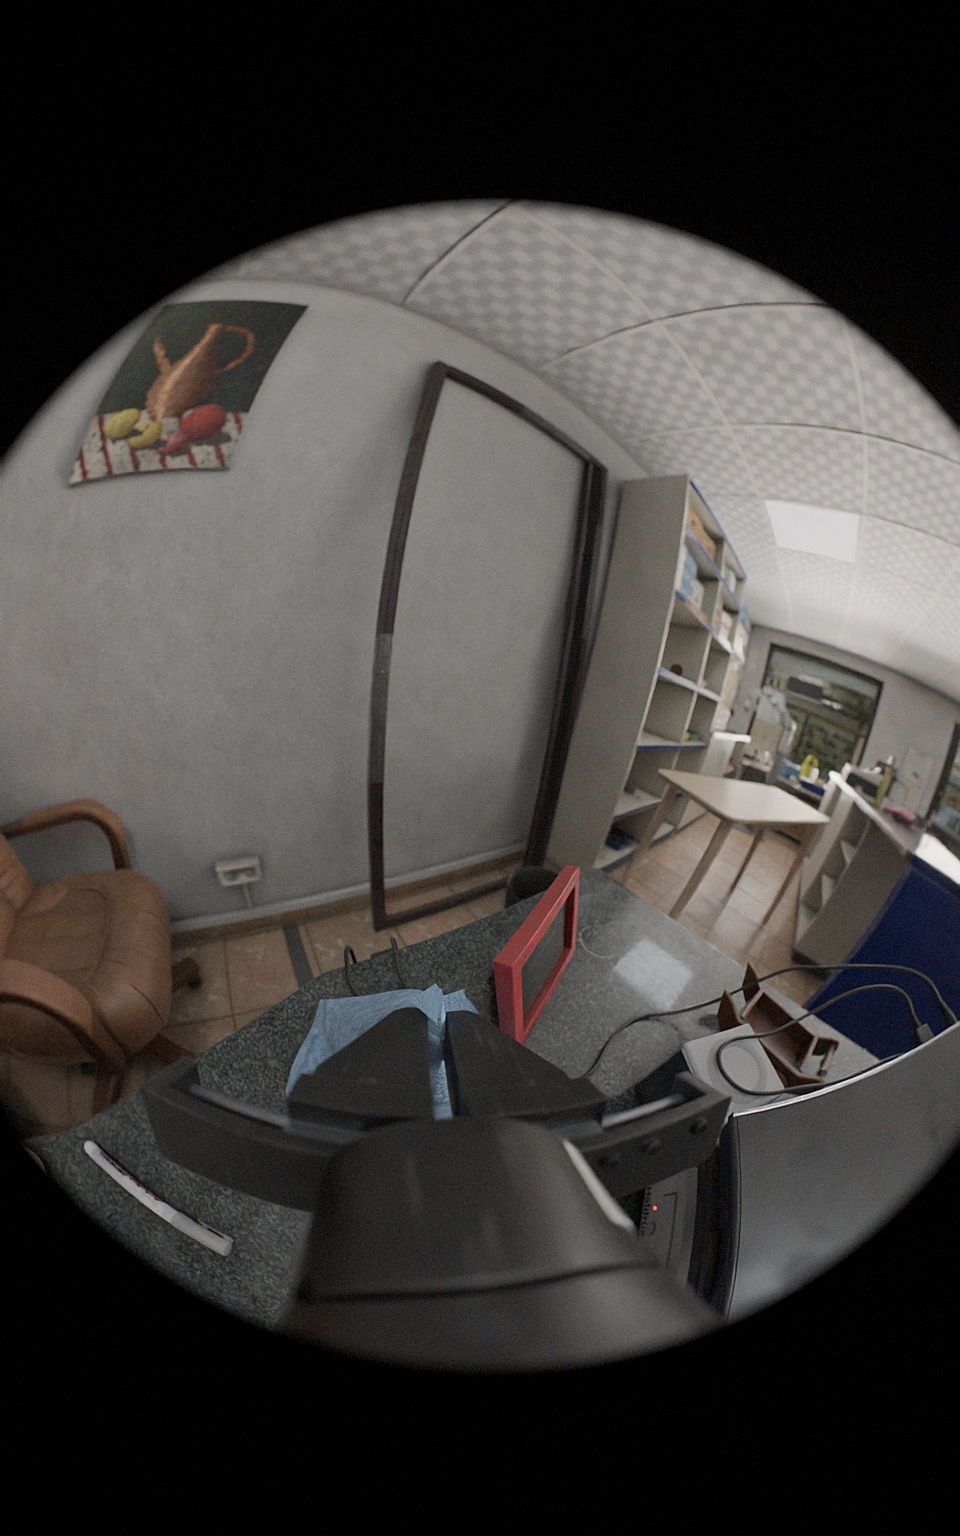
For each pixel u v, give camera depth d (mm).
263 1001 767
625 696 1385
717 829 1024
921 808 1672
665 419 738
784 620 2505
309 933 1079
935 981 260
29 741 312
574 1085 64
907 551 508
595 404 781
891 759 1364
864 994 463
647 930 425
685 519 981
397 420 585
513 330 417
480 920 405
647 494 1060
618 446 1030
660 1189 101
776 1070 175
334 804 1057
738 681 3453
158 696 581
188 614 555
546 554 1126
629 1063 237
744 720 3490
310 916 1149
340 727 966
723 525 1436
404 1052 86
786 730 2485
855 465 355
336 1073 66
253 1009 728
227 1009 687
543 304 274
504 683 1287
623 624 1329
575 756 1652
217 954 846
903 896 417
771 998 253
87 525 232
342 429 526
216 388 230
